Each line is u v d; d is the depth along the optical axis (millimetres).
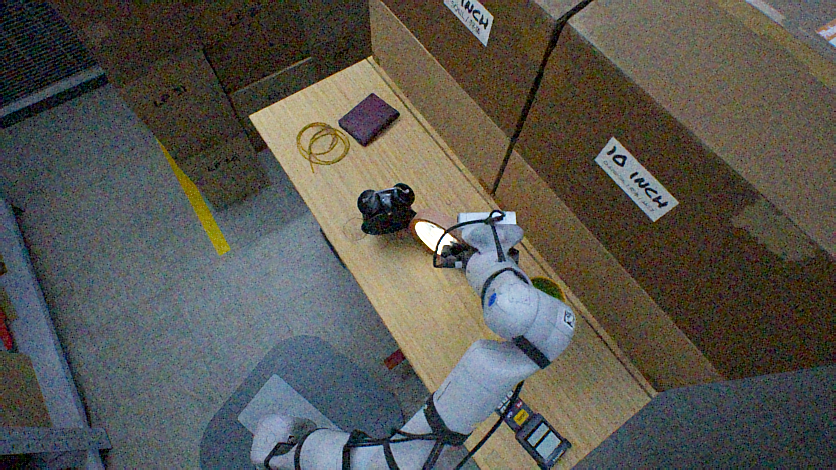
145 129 1998
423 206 1013
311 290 1701
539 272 951
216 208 1803
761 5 550
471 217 698
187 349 1606
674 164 549
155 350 1603
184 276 1718
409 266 953
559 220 831
